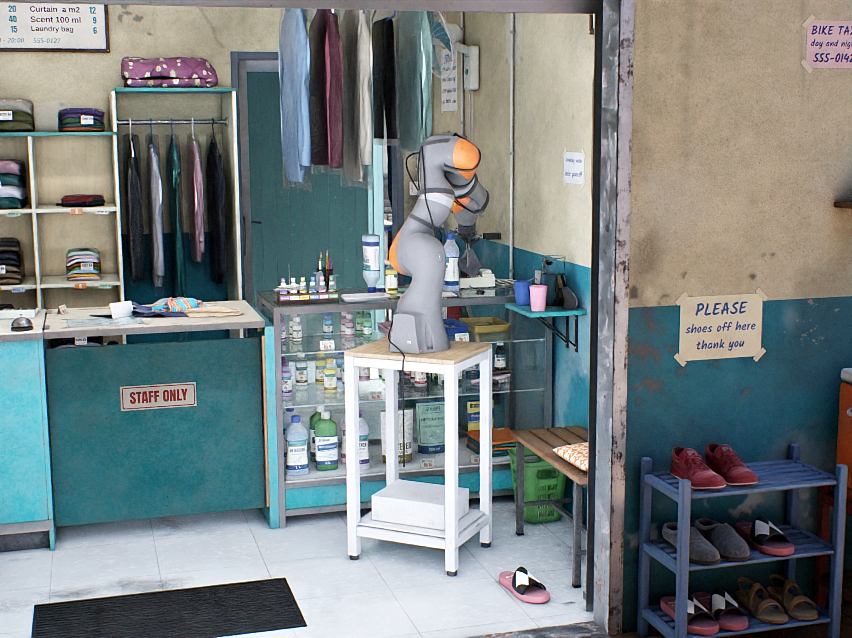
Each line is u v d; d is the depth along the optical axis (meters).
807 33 3.843
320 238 8.562
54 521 4.910
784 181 3.903
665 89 3.737
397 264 4.549
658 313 3.848
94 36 6.369
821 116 3.904
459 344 4.690
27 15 6.262
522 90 5.531
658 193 3.784
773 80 3.836
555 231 5.230
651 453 3.918
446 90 6.668
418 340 4.488
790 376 4.021
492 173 5.994
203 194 6.659
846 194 3.974
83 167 6.452
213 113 6.608
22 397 4.686
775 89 3.843
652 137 3.750
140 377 4.823
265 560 4.684
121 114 6.474
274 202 8.432
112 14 6.385
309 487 5.076
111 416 4.814
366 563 4.644
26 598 4.321
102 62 6.407
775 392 4.014
